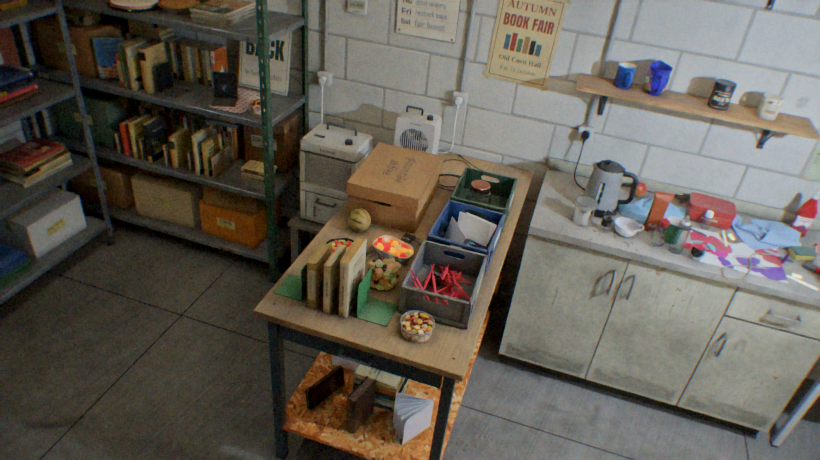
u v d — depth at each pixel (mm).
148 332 3081
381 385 2476
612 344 2790
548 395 2980
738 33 2490
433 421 2516
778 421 2970
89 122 3396
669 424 2896
